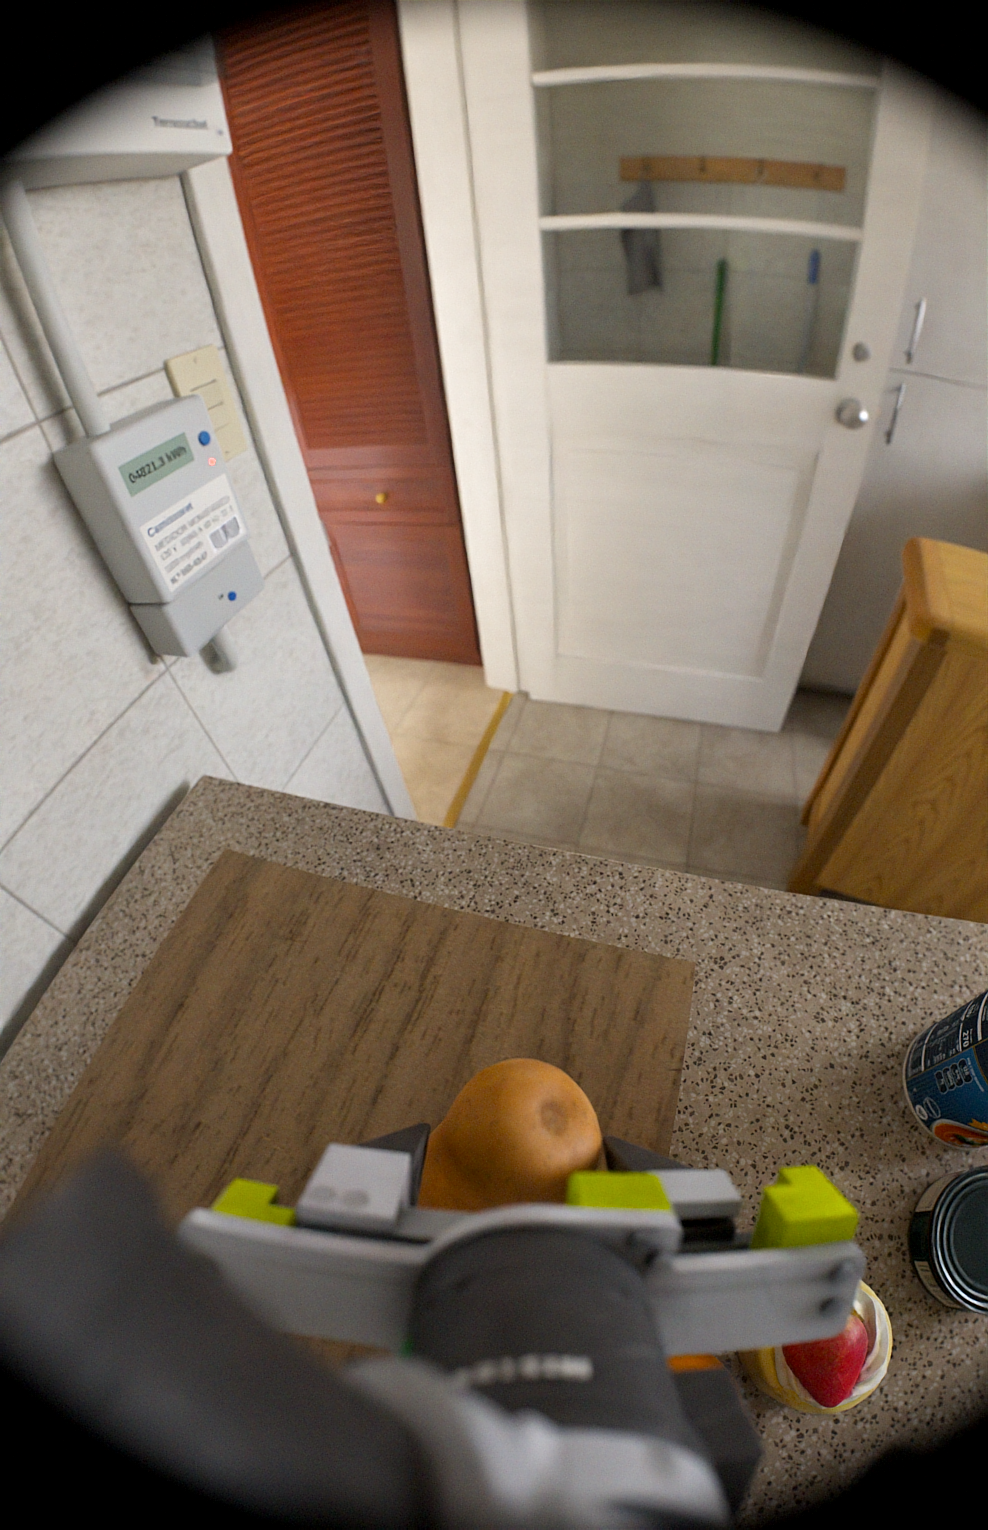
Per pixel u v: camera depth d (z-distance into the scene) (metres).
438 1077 0.343
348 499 1.676
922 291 0.938
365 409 1.441
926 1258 0.225
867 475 1.290
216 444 0.440
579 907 0.423
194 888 0.453
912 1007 0.345
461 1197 0.178
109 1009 0.377
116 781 0.471
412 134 0.909
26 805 0.384
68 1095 0.330
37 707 0.383
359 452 1.544
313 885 0.449
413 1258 0.102
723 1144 0.303
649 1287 0.102
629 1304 0.086
